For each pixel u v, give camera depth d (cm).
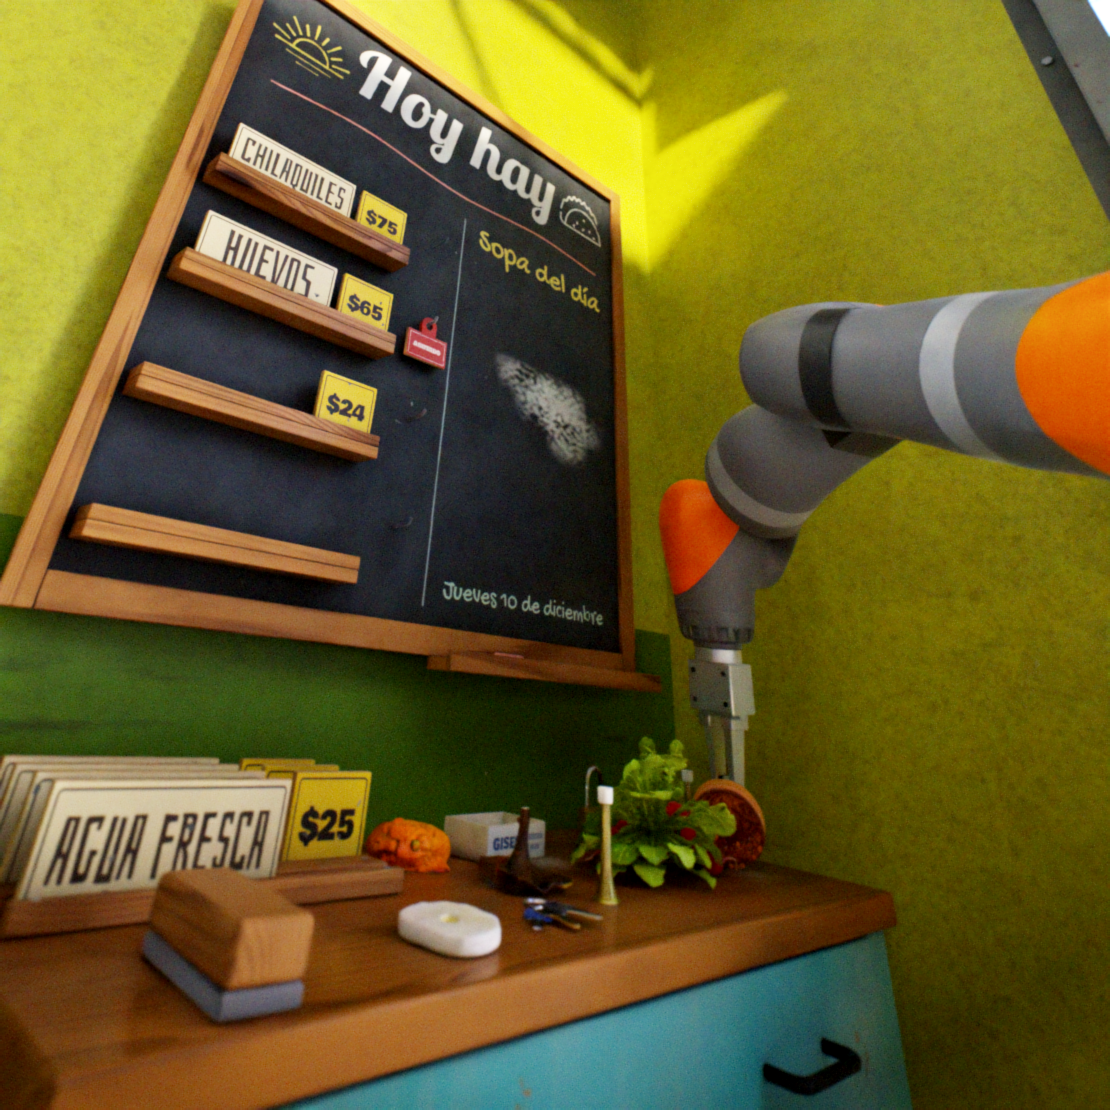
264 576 77.6
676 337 150.4
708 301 148.5
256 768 68.4
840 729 100.2
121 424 73.2
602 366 134.3
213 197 90.0
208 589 73.3
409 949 47.6
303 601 79.6
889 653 99.9
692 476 133.8
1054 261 106.0
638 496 131.8
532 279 129.0
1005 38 126.4
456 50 142.9
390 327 102.3
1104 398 37.8
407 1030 39.6
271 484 81.9
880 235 127.4
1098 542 89.2
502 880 64.4
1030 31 123.3
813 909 67.0
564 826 95.3
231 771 59.5
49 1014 34.9
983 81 125.9
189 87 96.4
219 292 84.0
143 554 70.3
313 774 63.6
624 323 143.2
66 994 37.1
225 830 53.9
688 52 187.8
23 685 62.5
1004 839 84.0
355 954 45.9
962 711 91.6
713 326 144.9
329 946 46.8
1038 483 96.1
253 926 37.6
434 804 84.1
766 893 70.9
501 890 63.3
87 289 78.1
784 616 111.8
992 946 81.0
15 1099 31.2
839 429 72.0
